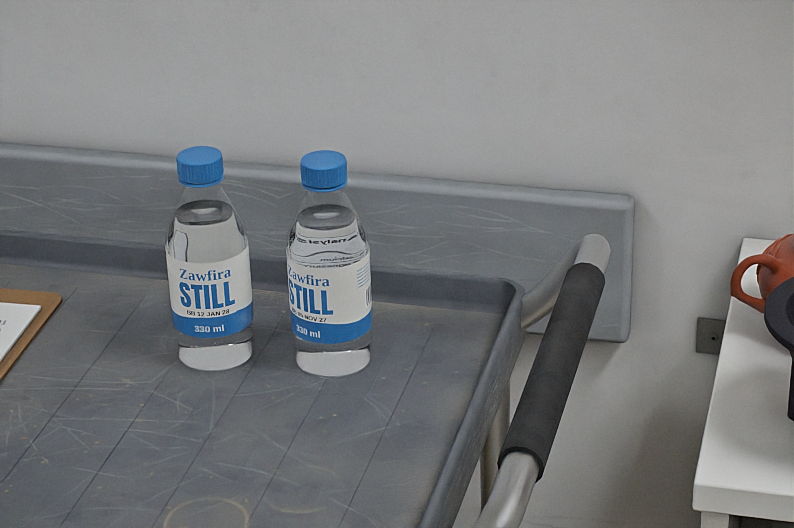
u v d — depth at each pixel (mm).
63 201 1590
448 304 1460
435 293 1460
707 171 1450
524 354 1571
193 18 1501
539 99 1457
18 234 1537
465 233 1505
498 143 1484
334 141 1521
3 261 1548
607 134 1457
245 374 1378
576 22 1419
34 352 1416
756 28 1386
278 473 1263
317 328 1344
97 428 1318
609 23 1413
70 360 1403
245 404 1342
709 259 1485
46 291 1501
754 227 1462
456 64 1461
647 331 1530
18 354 1408
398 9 1452
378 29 1464
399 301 1468
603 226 1470
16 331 1434
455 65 1462
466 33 1447
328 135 1520
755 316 1354
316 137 1523
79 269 1532
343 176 1311
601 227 1471
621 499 1615
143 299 1486
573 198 1469
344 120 1509
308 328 1348
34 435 1312
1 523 1220
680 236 1482
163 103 1545
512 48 1443
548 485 1627
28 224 1610
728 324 1345
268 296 1485
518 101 1463
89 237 1600
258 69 1508
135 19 1515
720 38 1396
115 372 1387
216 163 1318
